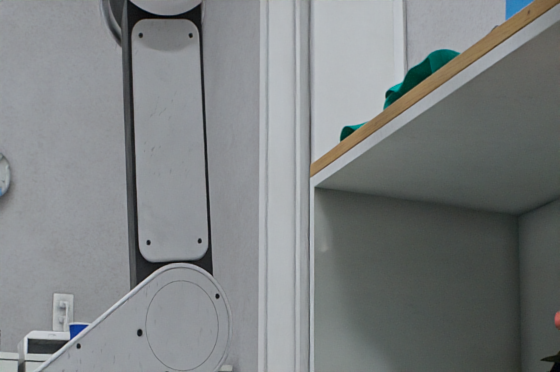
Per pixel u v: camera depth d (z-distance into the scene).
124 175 4.024
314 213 1.833
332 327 1.829
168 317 1.252
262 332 3.370
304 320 3.405
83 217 3.952
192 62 1.326
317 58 3.452
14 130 3.877
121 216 4.007
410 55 2.481
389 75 3.539
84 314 3.925
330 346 1.825
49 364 1.224
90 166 3.976
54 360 1.226
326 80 3.456
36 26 3.937
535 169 1.705
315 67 3.447
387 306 1.873
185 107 1.319
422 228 1.913
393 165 1.706
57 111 3.944
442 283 1.920
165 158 1.309
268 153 3.408
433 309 1.908
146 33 1.317
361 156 1.664
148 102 1.310
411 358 1.883
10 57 3.891
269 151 3.405
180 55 1.324
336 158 1.748
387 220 1.887
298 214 3.414
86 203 3.960
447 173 1.742
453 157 1.657
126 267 4.000
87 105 3.990
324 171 1.793
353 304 1.848
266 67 3.439
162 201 1.303
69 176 3.943
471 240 1.951
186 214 1.308
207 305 1.263
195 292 1.261
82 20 4.007
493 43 1.289
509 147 1.600
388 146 1.613
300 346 3.393
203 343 1.258
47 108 3.930
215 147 3.969
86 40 4.007
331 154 1.767
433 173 1.744
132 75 1.316
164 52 1.319
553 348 1.875
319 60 3.454
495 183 1.790
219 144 3.922
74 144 3.959
